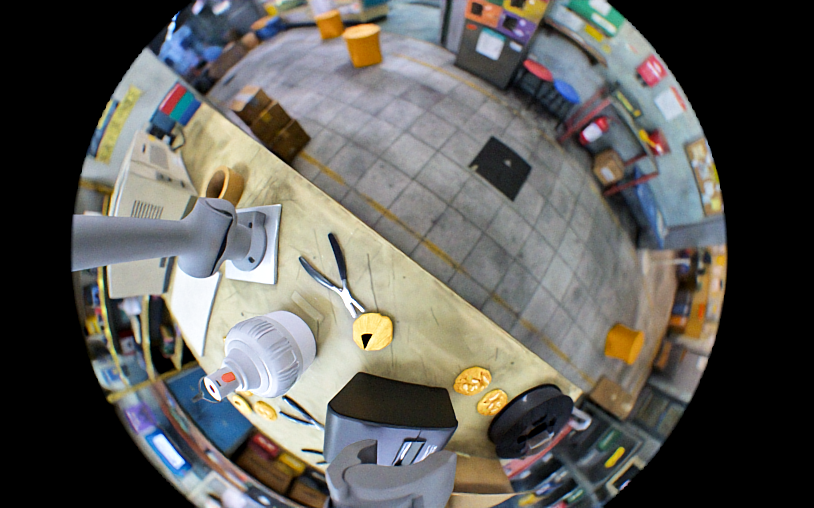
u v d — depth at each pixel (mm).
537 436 199
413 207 1223
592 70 483
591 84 611
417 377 278
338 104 1295
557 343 1127
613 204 1159
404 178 1235
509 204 1202
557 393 228
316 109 1302
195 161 326
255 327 187
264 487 412
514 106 1245
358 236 293
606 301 1116
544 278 1164
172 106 218
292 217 299
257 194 305
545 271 1167
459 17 812
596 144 1074
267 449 879
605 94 566
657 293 1036
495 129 1236
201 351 282
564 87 784
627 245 1127
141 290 192
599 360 1077
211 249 182
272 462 852
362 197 1238
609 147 930
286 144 1118
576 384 1079
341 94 1302
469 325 280
